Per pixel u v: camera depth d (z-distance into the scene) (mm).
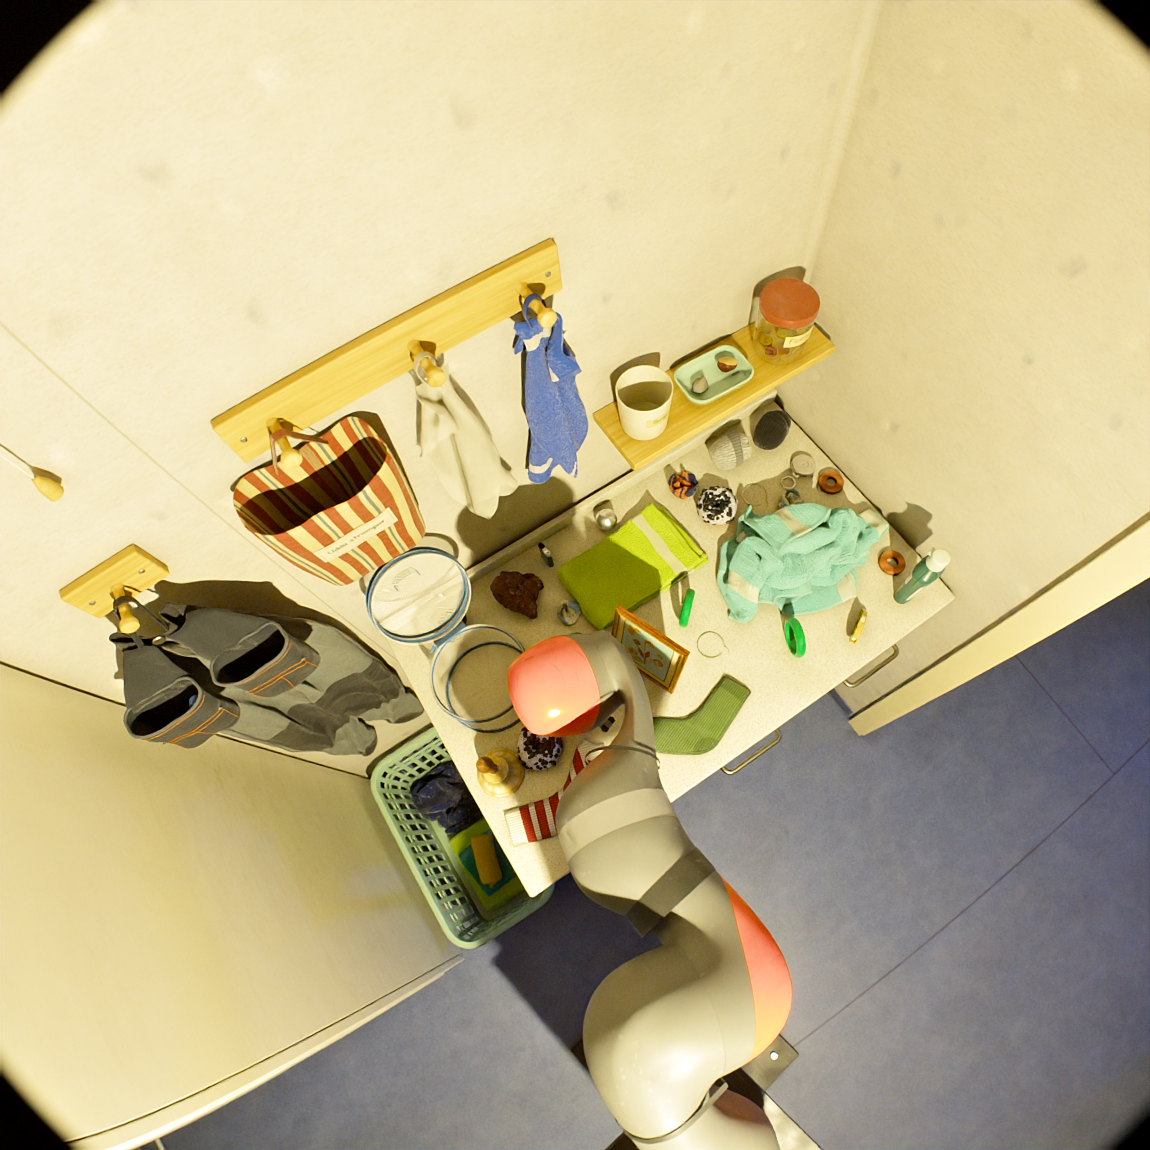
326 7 442
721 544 1290
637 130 698
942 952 1764
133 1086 566
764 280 1069
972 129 702
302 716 1320
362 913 1352
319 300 653
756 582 1191
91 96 396
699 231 888
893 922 1805
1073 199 647
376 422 838
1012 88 629
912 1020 1704
